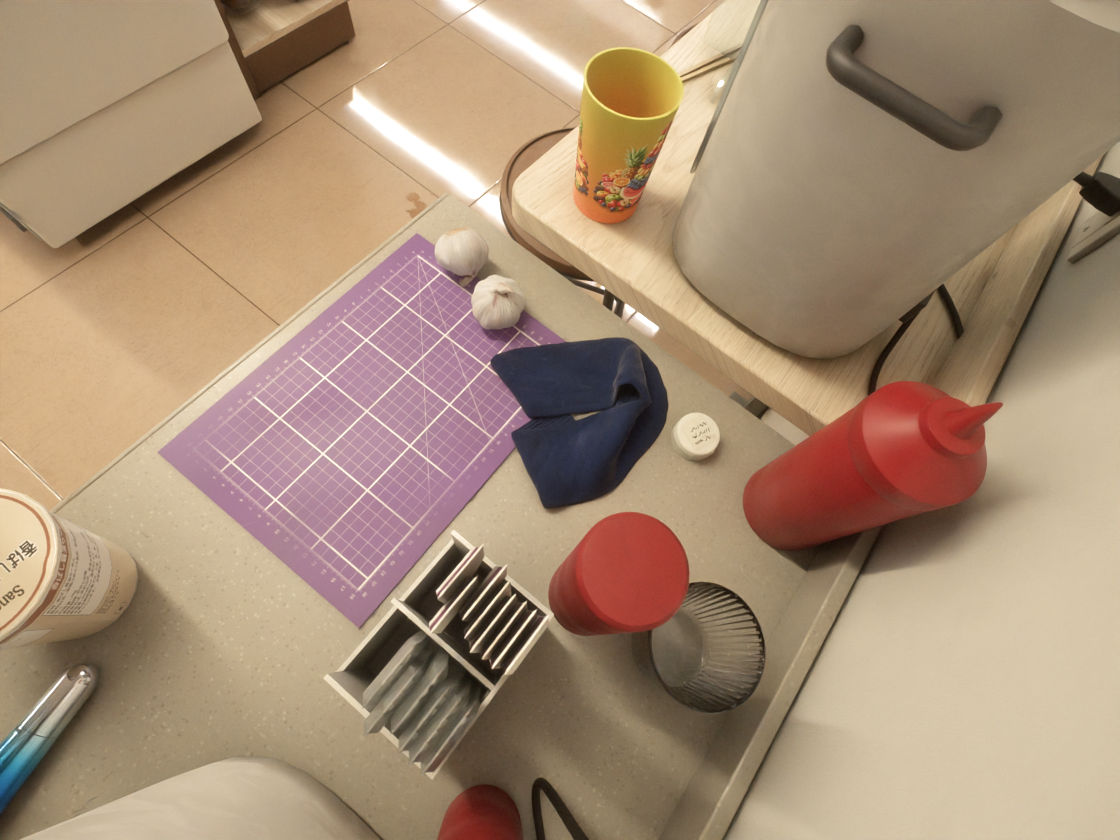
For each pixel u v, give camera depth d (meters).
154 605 0.418
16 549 0.325
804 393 0.502
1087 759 0.202
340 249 1.601
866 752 0.302
